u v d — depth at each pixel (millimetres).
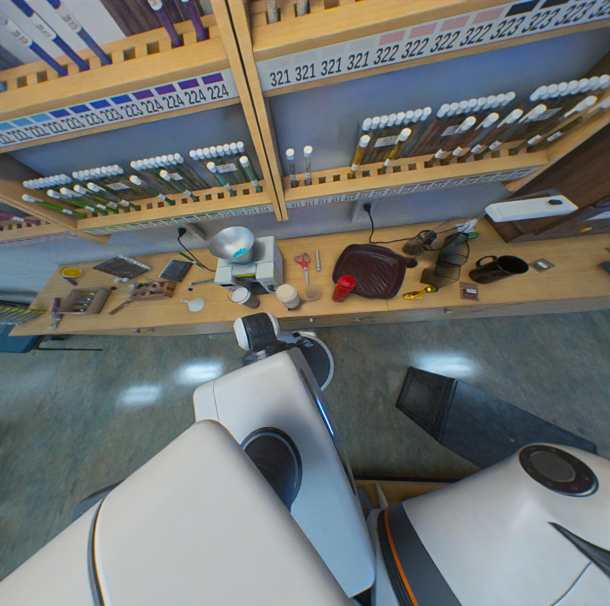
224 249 477
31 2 216
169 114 261
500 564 132
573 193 439
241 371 239
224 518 58
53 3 176
